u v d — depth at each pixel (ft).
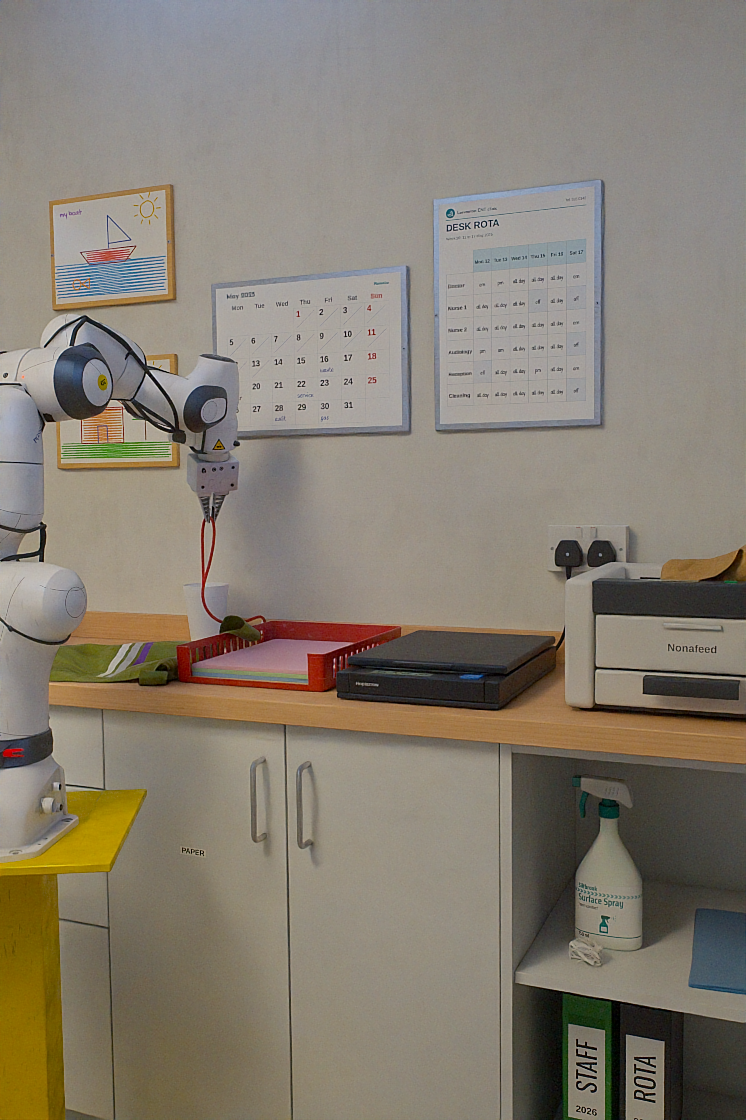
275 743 5.571
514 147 6.431
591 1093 5.383
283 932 5.631
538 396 6.431
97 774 6.035
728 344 6.036
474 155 6.530
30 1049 4.907
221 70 7.164
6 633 4.700
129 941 6.028
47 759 4.938
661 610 4.919
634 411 6.263
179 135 7.324
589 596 5.041
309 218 6.988
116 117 7.511
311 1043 5.611
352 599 7.056
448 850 5.233
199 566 7.500
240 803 5.680
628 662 4.982
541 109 6.353
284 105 7.002
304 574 7.182
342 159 6.869
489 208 6.469
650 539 6.278
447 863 5.240
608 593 5.009
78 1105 6.255
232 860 5.724
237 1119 5.826
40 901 4.864
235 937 5.750
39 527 4.978
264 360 7.135
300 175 6.992
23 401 4.811
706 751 4.642
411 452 6.823
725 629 4.802
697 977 5.069
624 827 6.403
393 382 6.788
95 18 7.522
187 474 6.776
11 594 4.679
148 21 7.357
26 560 8.094
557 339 6.363
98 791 5.550
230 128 7.168
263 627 6.946
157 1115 6.036
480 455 6.647
